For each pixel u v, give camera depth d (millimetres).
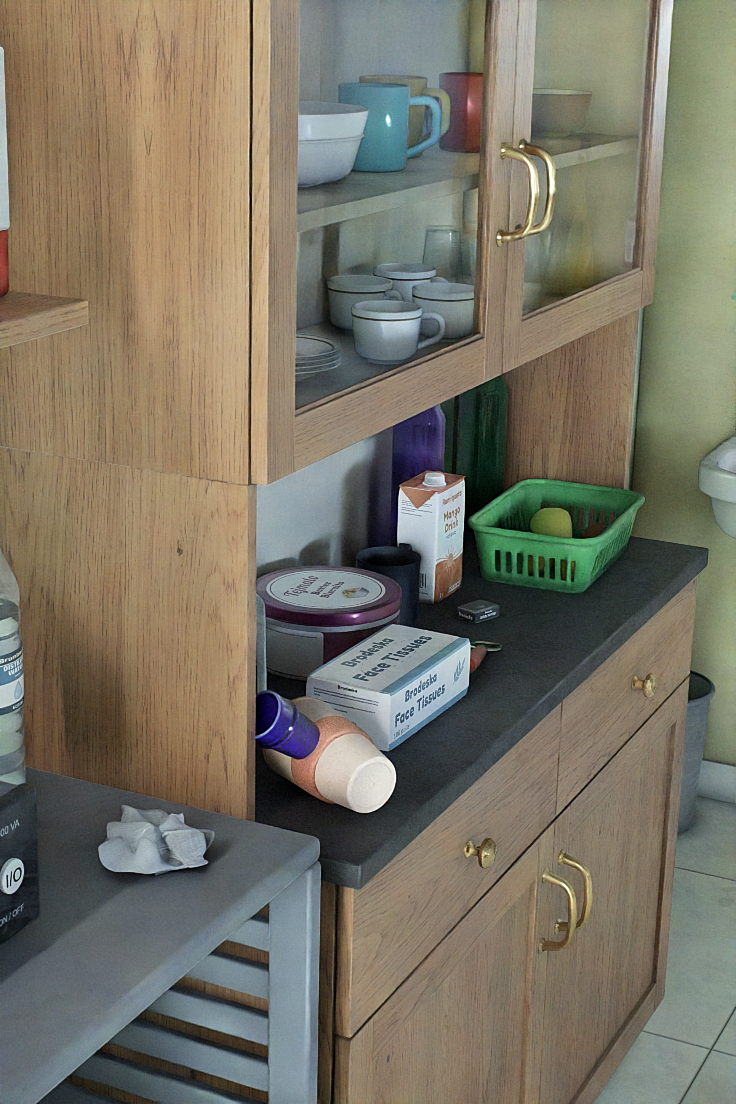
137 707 1911
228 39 1669
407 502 2541
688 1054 3063
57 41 1748
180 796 1916
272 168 1691
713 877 3659
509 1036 2395
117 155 1751
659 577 2703
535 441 2900
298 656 2281
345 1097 1925
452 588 2612
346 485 2638
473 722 2174
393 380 1995
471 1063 2278
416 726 2140
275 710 1925
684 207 3703
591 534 2772
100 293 1800
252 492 1793
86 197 1778
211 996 1805
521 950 2386
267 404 1751
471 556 2778
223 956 1779
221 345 1755
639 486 3898
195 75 1693
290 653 2284
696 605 3911
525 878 2331
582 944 2629
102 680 1922
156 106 1719
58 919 1549
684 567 2750
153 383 1800
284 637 2283
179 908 1571
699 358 3770
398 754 2082
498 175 2169
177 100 1708
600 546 2631
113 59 1726
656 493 3886
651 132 2655
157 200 1745
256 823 1728
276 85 1675
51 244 1810
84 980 1458
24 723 1984
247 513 1791
